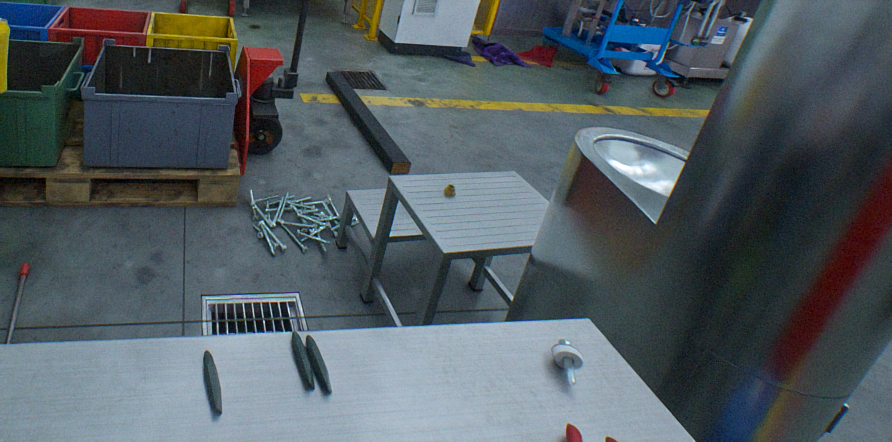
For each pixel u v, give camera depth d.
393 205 1.252
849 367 0.563
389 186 1.250
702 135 0.632
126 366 0.313
